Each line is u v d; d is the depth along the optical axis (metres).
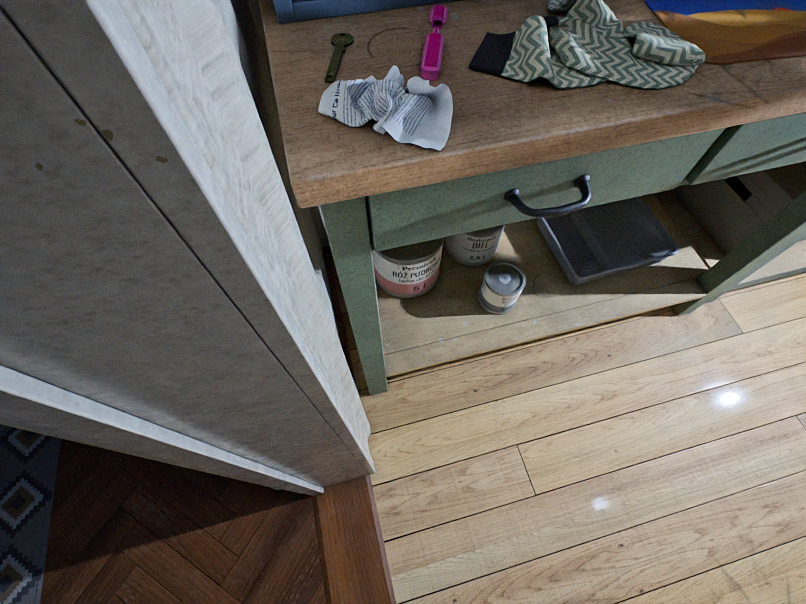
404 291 1.126
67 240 0.152
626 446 1.117
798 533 1.021
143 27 0.121
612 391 1.189
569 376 1.210
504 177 0.487
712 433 1.136
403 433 1.127
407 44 0.492
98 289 0.179
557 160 0.485
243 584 0.959
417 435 1.125
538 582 0.967
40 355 0.211
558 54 0.474
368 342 0.836
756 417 1.158
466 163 0.422
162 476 1.069
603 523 1.027
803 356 1.248
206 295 0.204
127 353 0.232
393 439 1.119
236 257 0.185
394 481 1.068
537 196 0.537
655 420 1.151
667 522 1.029
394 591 0.955
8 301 0.171
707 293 1.176
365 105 0.405
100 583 0.957
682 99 0.448
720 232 1.296
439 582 0.964
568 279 1.189
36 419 0.245
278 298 0.242
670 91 0.454
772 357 1.245
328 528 1.011
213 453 0.437
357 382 1.195
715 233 1.314
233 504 1.039
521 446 1.114
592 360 1.235
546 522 1.026
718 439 1.129
